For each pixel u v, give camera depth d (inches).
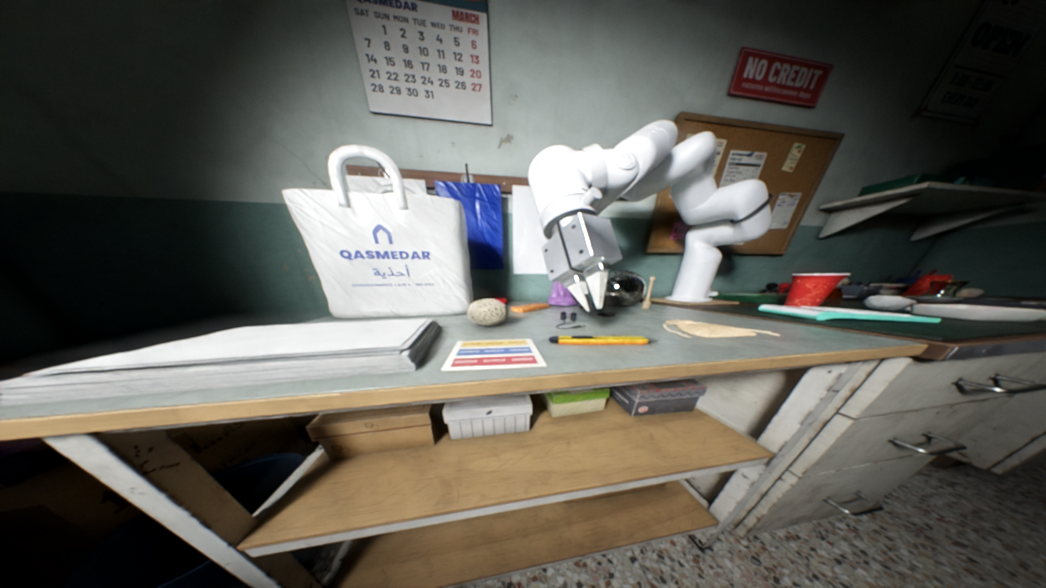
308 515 10.82
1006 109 29.61
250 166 19.95
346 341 8.12
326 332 9.55
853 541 21.03
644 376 7.73
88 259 20.86
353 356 7.11
